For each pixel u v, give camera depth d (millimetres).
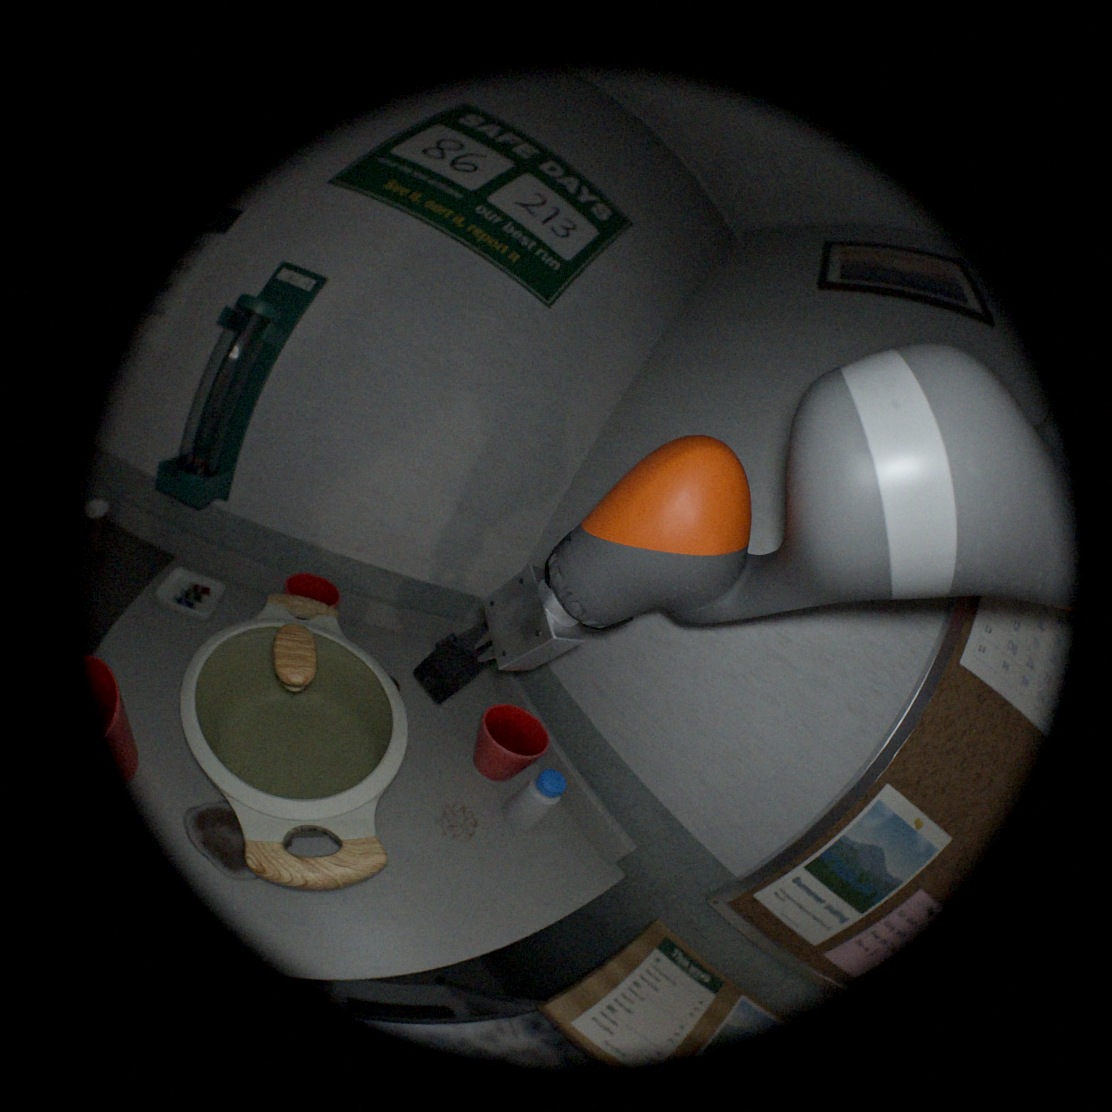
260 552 333
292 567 387
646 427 551
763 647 297
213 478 191
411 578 552
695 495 191
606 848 292
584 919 268
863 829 113
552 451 613
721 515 191
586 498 616
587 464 651
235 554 287
